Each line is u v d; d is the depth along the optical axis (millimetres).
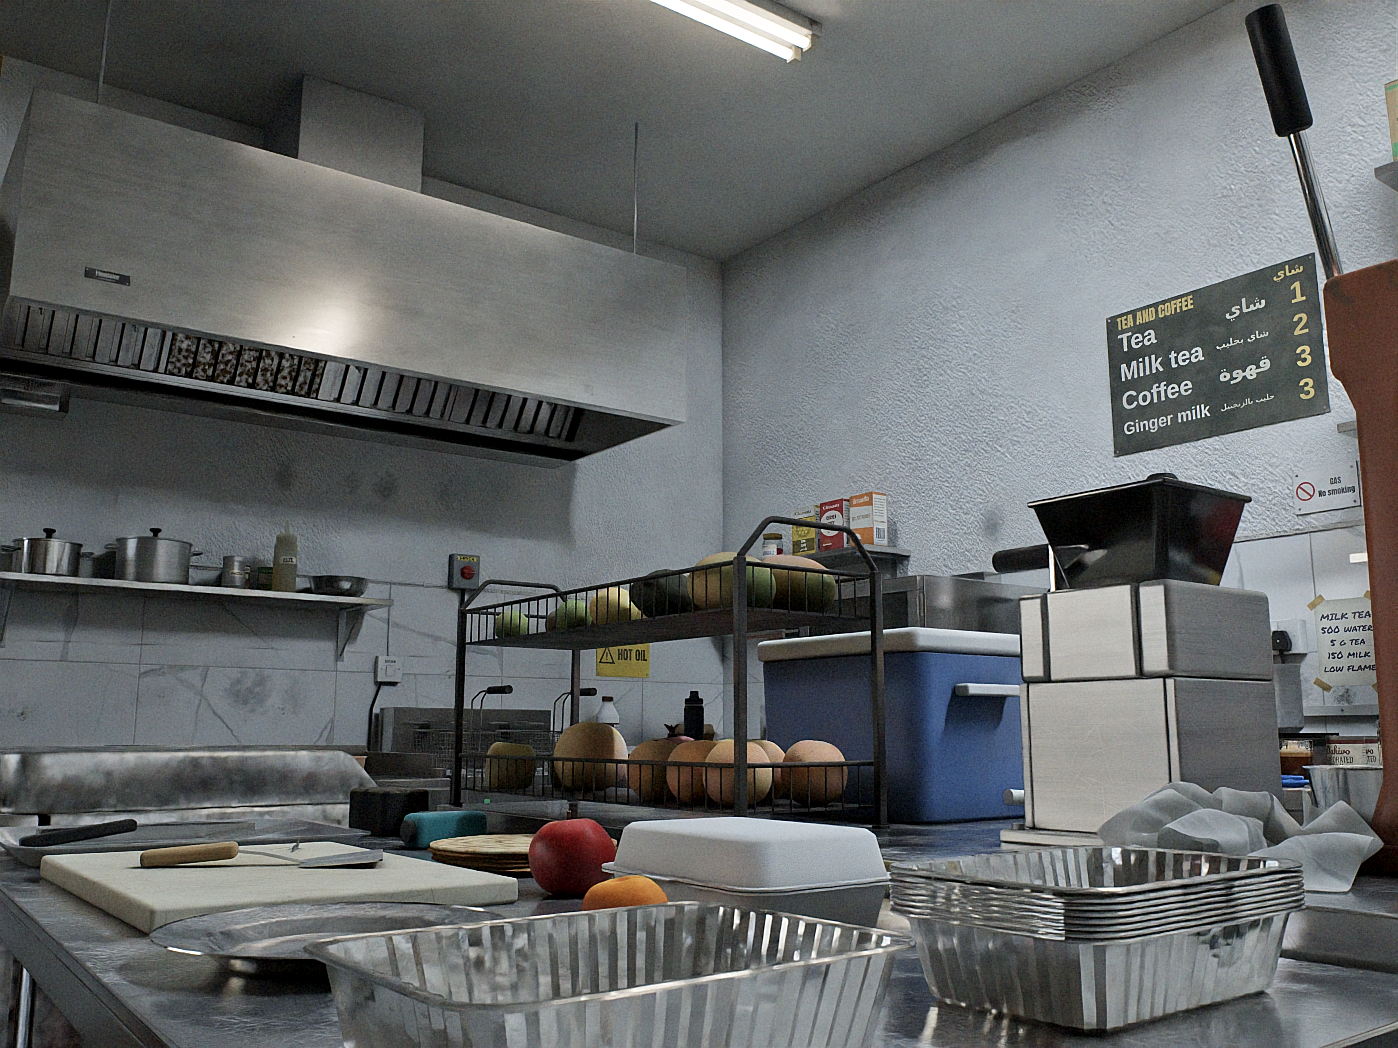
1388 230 2841
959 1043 519
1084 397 3511
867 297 4324
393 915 789
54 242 2738
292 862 1049
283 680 3747
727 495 4886
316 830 1464
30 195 2720
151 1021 551
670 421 3760
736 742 1216
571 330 3563
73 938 768
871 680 1442
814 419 4493
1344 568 2846
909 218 4189
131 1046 567
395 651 3982
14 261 2682
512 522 4313
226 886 882
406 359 3230
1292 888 609
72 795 1789
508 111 3848
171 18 3331
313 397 3796
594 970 555
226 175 3002
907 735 1391
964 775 1416
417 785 3246
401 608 4015
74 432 3484
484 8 3295
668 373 3759
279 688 3737
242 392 3672
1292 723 2589
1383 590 904
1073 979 532
